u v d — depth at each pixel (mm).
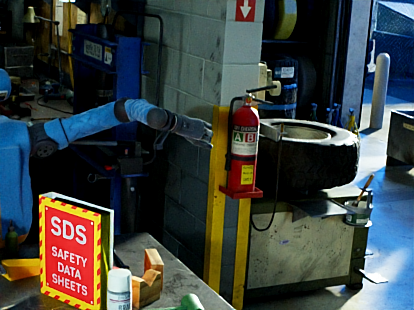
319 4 9743
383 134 9589
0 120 2716
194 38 3885
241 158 3717
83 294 2330
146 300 2414
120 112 2812
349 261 4838
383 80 9664
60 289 2387
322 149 4379
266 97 8021
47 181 4586
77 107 4341
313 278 4754
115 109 2821
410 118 7661
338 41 9349
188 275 2663
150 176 4599
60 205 2290
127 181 3761
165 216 4459
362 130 9711
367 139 9224
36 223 4645
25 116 4740
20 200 2790
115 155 3747
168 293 2513
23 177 2790
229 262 4054
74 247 2301
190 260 4216
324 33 9731
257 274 4554
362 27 9324
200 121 2684
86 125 2809
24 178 2794
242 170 3737
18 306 2340
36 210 4617
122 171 3723
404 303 4783
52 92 5362
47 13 6196
